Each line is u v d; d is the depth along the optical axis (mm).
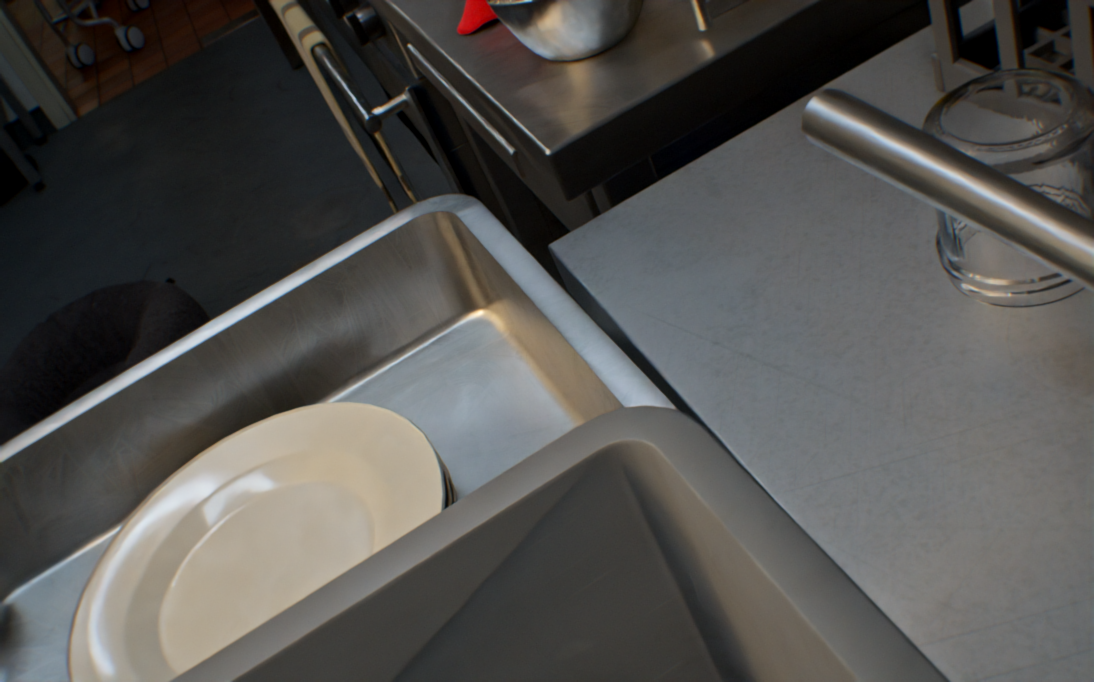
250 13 4286
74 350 2453
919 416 396
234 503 472
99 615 438
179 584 448
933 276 447
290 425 485
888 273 459
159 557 457
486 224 485
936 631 332
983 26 532
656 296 507
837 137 367
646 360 479
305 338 521
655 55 690
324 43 1601
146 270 2888
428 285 534
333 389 538
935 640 330
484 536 241
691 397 448
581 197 774
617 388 370
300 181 2941
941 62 526
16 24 3974
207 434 524
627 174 702
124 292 2444
